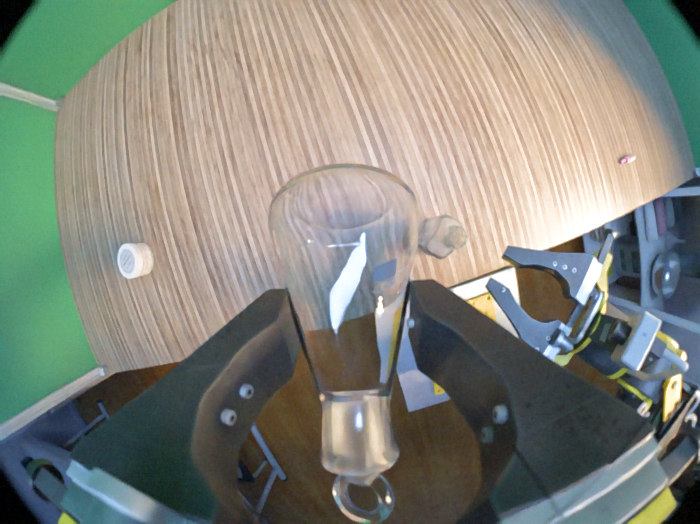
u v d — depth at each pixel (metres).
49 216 0.306
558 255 0.185
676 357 0.076
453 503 1.245
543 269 0.201
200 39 0.286
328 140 0.302
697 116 0.195
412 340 0.093
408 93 0.292
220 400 0.055
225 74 0.294
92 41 0.231
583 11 0.245
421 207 0.308
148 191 0.316
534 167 0.296
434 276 0.316
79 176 0.316
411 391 0.641
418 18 0.276
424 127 0.297
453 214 0.307
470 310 0.074
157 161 0.310
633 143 0.277
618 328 0.113
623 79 0.261
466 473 1.205
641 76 0.253
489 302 0.599
